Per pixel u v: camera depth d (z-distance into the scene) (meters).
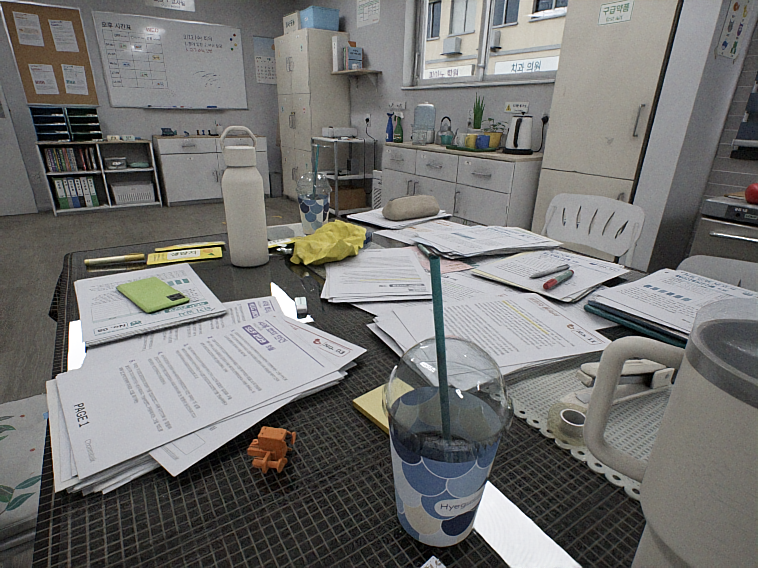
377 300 0.798
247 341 0.636
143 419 0.474
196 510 0.391
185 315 0.722
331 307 0.800
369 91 4.257
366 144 4.489
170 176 4.734
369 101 4.290
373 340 0.688
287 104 4.807
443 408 0.330
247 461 0.447
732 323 0.258
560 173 2.290
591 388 0.556
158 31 4.593
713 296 0.788
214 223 4.213
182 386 0.531
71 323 0.713
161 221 4.242
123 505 0.394
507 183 2.402
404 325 0.689
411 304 0.799
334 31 4.248
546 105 2.672
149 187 4.738
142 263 1.001
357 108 4.501
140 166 4.690
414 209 1.391
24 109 4.227
